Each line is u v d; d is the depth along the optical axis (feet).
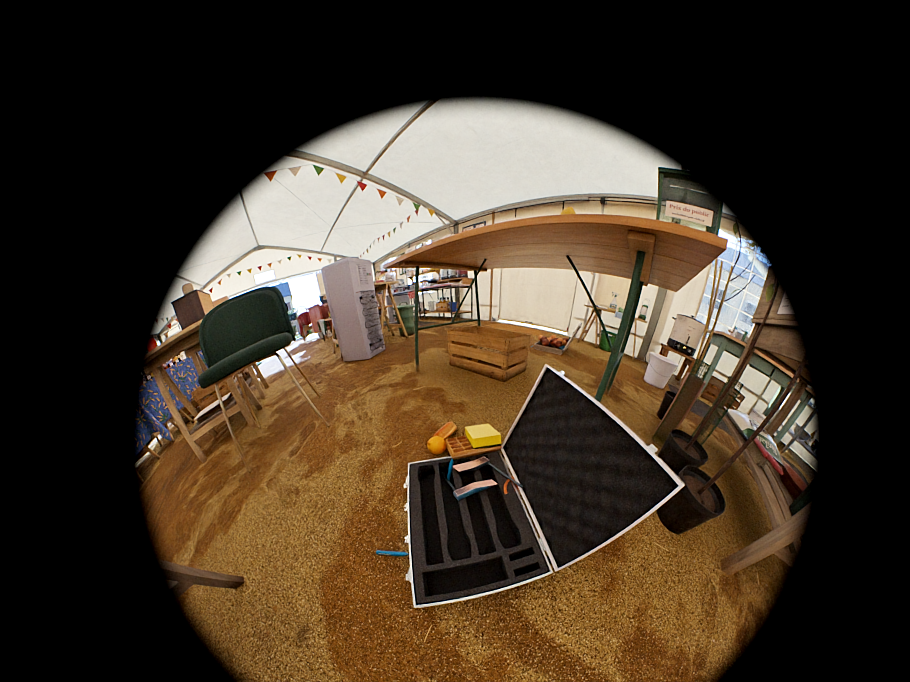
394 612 1.004
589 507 1.021
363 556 1.297
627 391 3.831
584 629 0.884
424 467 1.874
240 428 2.678
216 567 0.769
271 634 0.608
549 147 2.148
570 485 1.188
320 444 2.322
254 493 1.570
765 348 0.866
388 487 1.850
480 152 2.916
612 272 2.149
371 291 4.389
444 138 2.230
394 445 2.332
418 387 3.581
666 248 0.745
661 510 1.458
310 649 0.648
